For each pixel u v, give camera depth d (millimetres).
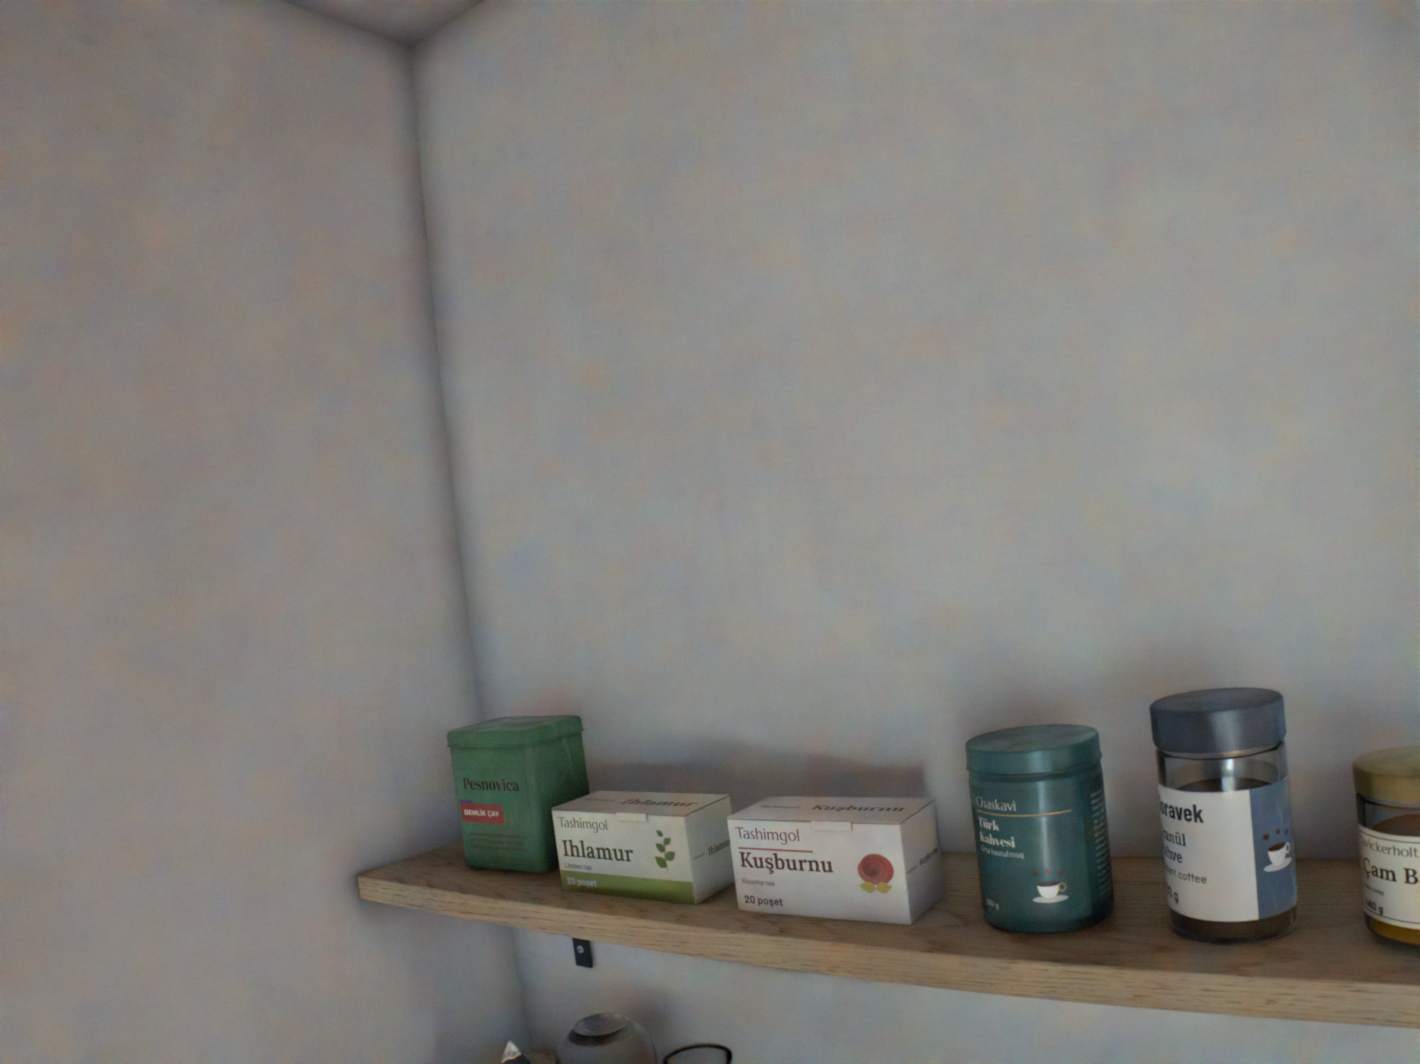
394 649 1049
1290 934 538
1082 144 721
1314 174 630
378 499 1055
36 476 778
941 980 603
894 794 840
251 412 946
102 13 852
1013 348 763
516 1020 1109
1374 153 607
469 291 1108
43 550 776
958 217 781
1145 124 693
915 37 791
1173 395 695
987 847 630
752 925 700
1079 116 720
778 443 889
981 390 779
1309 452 644
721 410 922
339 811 970
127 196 862
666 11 935
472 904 853
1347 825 637
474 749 928
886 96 810
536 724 922
